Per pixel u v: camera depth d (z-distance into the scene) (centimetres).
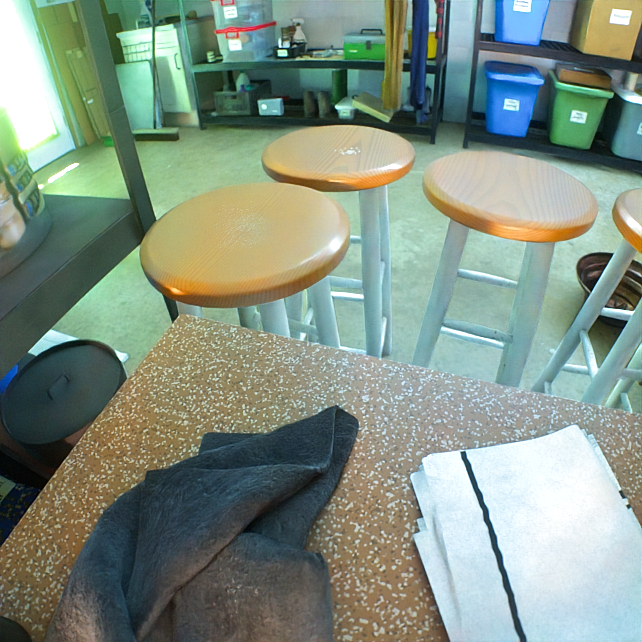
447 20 271.4
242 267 55.5
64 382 91.0
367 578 27.0
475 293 162.0
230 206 69.2
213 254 58.6
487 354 138.3
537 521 27.3
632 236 59.3
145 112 340.5
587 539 25.7
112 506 29.7
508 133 264.4
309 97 297.2
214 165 277.3
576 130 241.0
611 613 21.7
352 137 91.1
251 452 33.0
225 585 24.6
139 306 169.4
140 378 42.1
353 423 35.1
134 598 24.5
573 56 211.3
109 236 62.2
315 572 24.2
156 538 27.4
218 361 43.2
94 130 351.9
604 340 138.3
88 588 23.5
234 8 262.7
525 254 86.9
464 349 140.7
